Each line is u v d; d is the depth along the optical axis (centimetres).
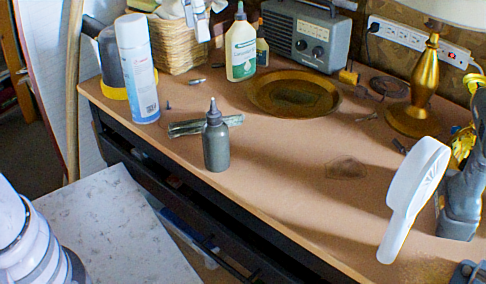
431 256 52.9
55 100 101.5
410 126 76.3
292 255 65.6
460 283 46.8
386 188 64.8
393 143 73.8
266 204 62.4
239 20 84.8
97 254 70.8
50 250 51.6
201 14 45.1
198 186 77.3
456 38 83.5
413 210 42.4
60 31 93.4
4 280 43.1
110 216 78.8
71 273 58.6
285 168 69.2
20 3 79.4
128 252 71.6
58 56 96.4
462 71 86.9
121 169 90.6
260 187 65.5
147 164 93.6
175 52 91.6
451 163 66.7
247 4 128.4
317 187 65.3
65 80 101.6
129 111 84.5
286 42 100.1
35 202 81.3
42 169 193.7
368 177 67.0
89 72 107.0
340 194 63.9
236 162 70.6
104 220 77.9
